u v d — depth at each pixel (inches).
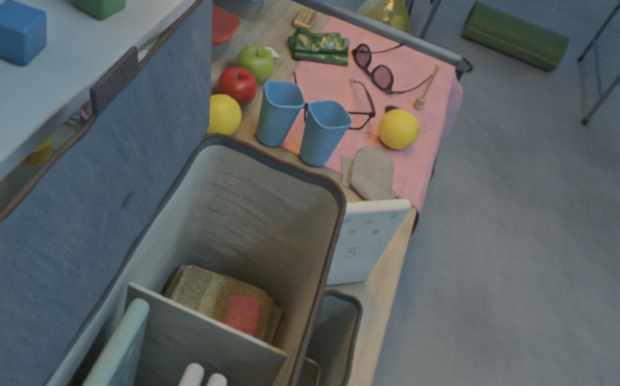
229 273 31.33
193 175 26.14
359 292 33.07
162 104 20.10
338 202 25.03
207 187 27.85
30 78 19.02
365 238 30.24
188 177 25.29
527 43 117.84
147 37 22.46
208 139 25.61
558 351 71.54
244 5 52.72
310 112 37.32
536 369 69.05
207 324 21.75
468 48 120.60
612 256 85.49
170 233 27.10
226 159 26.56
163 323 22.74
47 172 14.07
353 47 51.38
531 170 95.97
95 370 18.91
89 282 17.94
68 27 21.39
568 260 83.01
